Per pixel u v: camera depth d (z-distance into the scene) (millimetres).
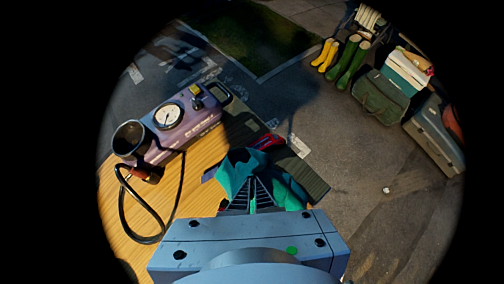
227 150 396
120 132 296
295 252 90
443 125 1142
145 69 1386
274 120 1311
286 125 1308
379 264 1048
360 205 1163
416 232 1135
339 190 1184
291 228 110
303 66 1525
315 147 1271
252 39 1593
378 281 1013
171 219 338
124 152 301
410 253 1084
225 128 413
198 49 1501
